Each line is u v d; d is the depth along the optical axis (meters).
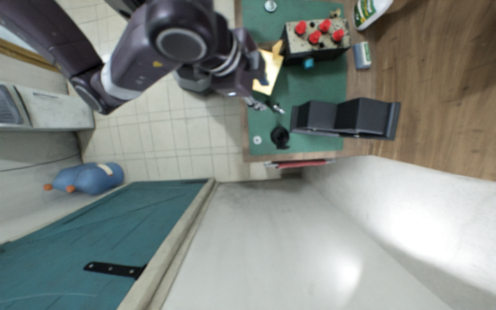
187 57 0.134
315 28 0.373
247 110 0.520
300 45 0.385
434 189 0.335
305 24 0.347
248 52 0.188
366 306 0.328
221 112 1.321
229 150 1.402
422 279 0.352
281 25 0.453
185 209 0.858
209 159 1.420
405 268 0.406
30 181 0.928
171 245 0.562
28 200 0.911
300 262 0.515
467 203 0.269
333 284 0.413
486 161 0.236
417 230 0.379
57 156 1.134
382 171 0.527
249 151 0.558
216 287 0.438
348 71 0.492
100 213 0.818
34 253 0.468
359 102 0.318
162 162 1.422
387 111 0.320
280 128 0.519
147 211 0.856
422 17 0.308
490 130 0.231
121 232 0.647
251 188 1.272
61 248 0.495
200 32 0.106
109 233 0.633
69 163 1.250
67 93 1.218
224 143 1.386
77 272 0.398
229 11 1.118
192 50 0.124
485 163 0.237
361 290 0.375
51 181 1.070
